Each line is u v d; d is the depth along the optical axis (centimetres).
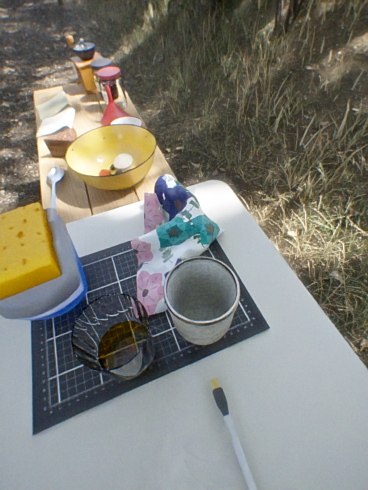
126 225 48.2
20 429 30.0
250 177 140.1
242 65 169.7
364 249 104.3
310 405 29.9
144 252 41.9
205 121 175.0
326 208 115.9
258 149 143.7
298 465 27.0
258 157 142.0
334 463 27.0
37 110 112.4
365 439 28.0
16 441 29.4
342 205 113.5
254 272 40.9
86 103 114.2
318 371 32.0
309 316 36.2
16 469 28.0
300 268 110.9
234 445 27.4
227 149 155.5
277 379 31.7
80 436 29.3
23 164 180.5
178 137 181.6
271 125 143.8
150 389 31.7
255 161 142.2
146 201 44.1
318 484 26.1
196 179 156.4
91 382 32.2
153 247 41.2
